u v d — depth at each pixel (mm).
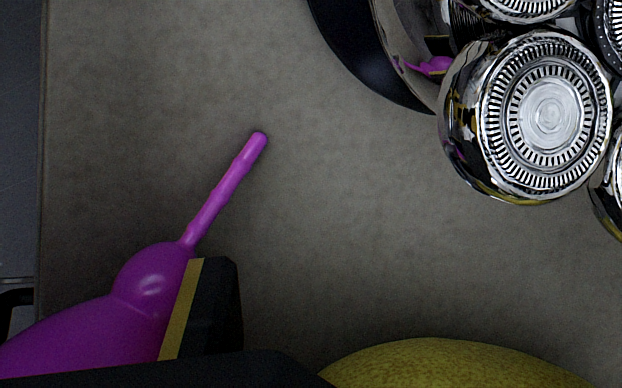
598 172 149
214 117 220
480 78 134
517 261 257
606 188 147
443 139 139
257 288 231
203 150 220
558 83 141
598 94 146
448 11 160
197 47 215
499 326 258
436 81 171
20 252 1001
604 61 147
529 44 139
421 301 248
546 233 259
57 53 205
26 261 1005
